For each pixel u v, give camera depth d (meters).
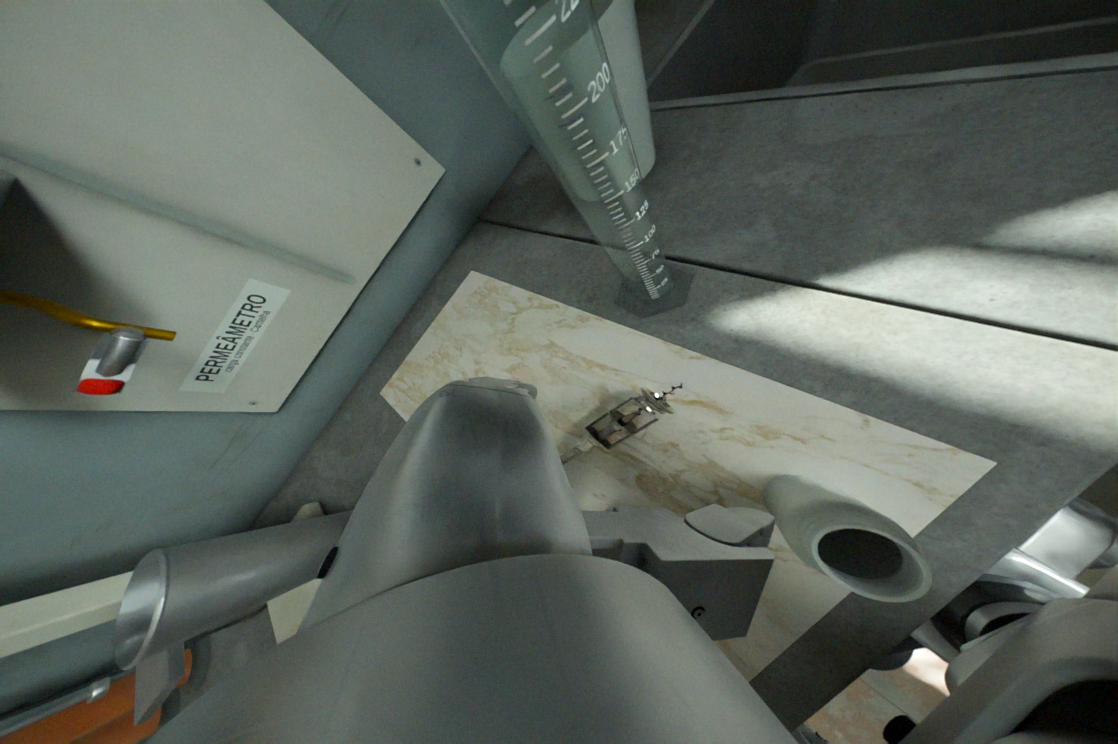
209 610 0.216
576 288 0.318
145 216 0.240
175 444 0.370
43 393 0.263
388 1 0.263
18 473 0.295
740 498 0.202
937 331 0.179
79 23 0.181
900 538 0.111
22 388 0.254
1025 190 0.177
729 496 0.206
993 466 0.155
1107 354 0.148
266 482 0.493
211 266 0.283
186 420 0.362
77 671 0.480
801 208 0.233
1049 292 0.162
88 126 0.202
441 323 0.415
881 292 0.196
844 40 0.485
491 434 0.057
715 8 0.339
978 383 0.166
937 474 0.164
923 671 0.669
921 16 0.427
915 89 0.218
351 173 0.308
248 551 0.247
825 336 0.204
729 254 0.250
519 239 0.384
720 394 0.225
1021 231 0.173
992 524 0.151
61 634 0.272
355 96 0.276
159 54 0.203
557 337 0.312
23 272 0.220
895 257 0.198
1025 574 0.216
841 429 0.187
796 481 0.173
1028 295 0.166
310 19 0.243
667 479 0.227
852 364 0.194
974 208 0.185
